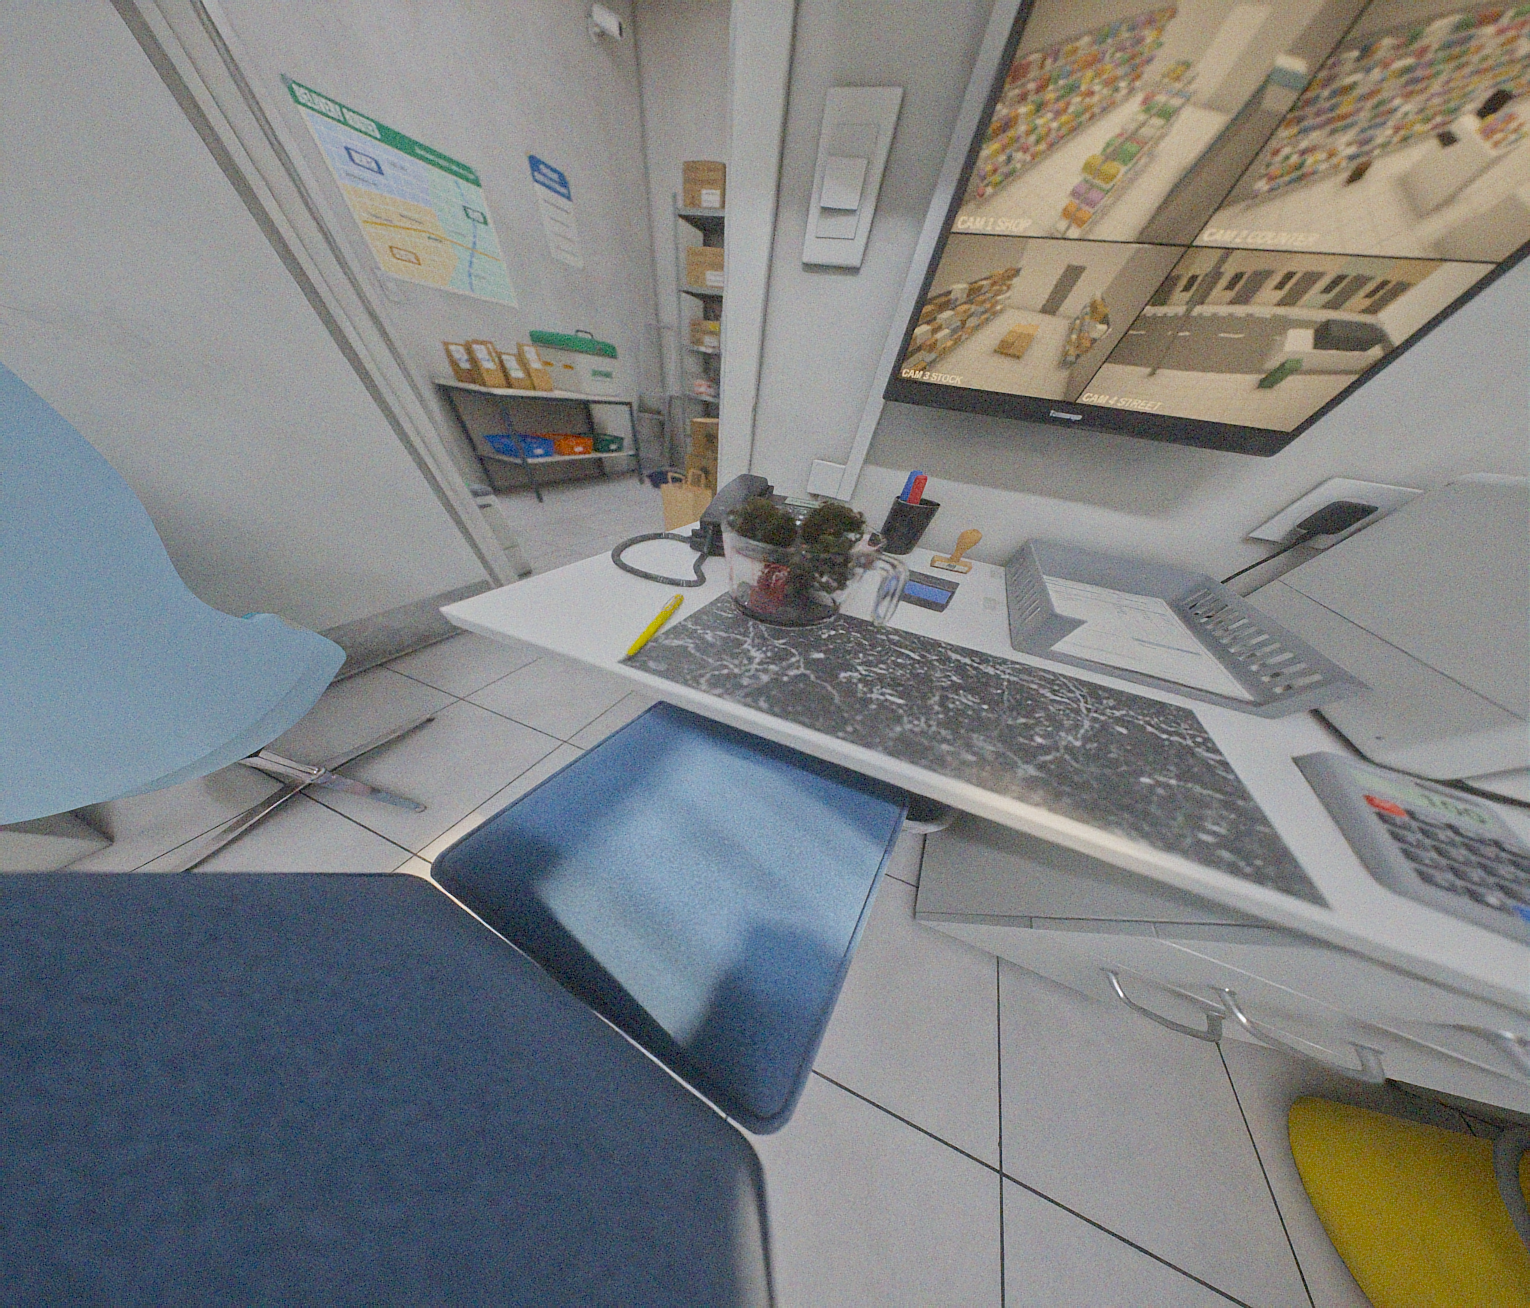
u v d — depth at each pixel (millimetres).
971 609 445
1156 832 218
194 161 550
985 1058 593
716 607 369
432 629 1200
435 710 1012
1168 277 308
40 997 115
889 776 243
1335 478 393
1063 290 332
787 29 311
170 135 528
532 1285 113
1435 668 285
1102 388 370
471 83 1678
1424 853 216
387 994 185
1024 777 239
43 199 484
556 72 1883
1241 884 199
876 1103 541
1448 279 266
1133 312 328
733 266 437
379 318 1788
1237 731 312
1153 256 303
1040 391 388
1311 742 312
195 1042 128
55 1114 97
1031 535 552
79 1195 88
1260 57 235
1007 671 340
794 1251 439
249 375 680
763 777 501
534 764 916
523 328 2310
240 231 606
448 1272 106
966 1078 573
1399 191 250
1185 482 444
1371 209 258
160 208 546
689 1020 302
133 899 159
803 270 425
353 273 1660
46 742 380
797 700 272
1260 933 274
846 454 559
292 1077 133
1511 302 293
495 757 919
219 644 486
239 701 507
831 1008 326
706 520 441
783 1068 290
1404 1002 255
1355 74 229
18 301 501
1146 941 347
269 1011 150
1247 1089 602
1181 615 496
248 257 622
